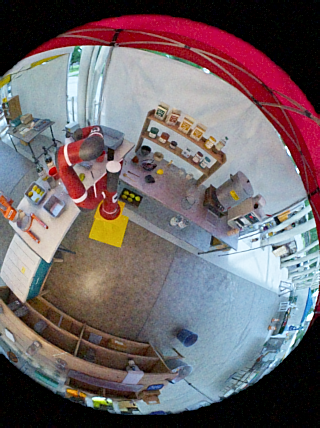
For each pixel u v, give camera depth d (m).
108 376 0.338
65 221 0.827
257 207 0.930
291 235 1.702
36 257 0.749
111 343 0.934
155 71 0.604
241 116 0.649
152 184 1.186
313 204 0.456
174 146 1.078
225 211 1.159
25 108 1.110
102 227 1.666
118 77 0.733
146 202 1.766
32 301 0.781
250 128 0.697
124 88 0.870
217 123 0.842
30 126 1.058
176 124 0.951
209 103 0.733
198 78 0.541
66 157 0.407
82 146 0.407
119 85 0.834
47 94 0.913
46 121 1.222
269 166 0.854
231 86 0.460
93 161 1.088
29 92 0.714
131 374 0.399
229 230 1.311
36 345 0.245
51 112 1.283
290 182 0.741
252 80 0.259
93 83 1.376
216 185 1.526
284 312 1.938
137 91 0.865
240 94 0.474
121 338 1.083
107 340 1.009
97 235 1.607
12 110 0.753
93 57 0.643
